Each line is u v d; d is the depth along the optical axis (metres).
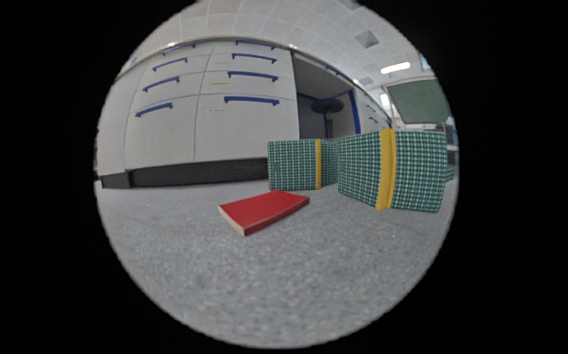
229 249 0.120
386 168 0.161
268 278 0.079
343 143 0.289
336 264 0.085
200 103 0.398
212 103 0.420
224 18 0.651
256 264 0.099
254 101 0.460
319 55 2.032
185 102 0.366
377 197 0.179
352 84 0.833
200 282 0.056
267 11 0.668
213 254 0.105
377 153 0.180
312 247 0.123
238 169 0.564
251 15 0.739
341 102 0.794
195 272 0.067
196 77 0.363
